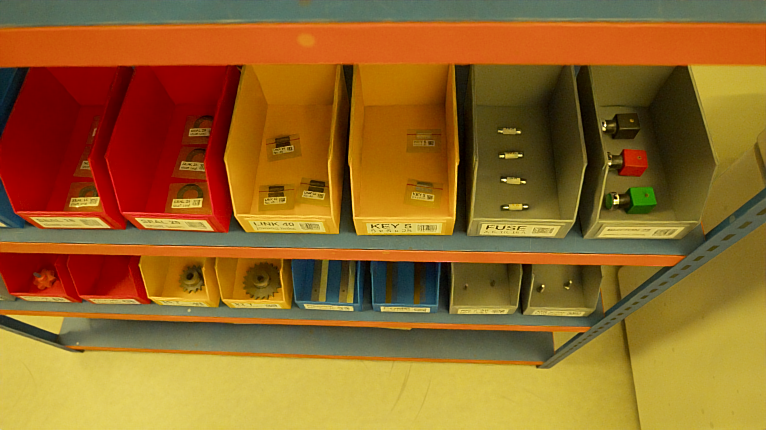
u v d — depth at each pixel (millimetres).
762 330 960
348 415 1563
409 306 1103
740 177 1036
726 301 1076
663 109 785
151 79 798
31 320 1735
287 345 1562
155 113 814
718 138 1249
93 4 382
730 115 1166
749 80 1059
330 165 681
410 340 1552
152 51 394
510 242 748
